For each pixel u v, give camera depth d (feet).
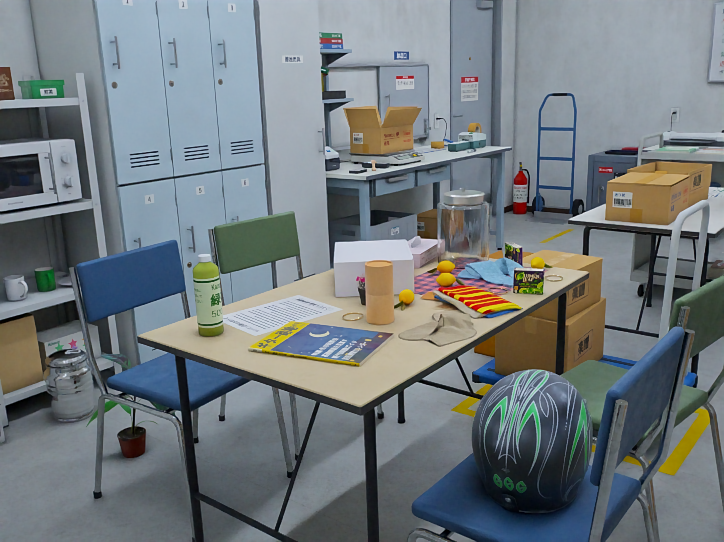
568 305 8.827
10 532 7.345
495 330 6.072
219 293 6.049
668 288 7.801
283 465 8.443
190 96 11.000
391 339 5.854
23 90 9.729
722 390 9.989
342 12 15.971
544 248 18.471
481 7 21.010
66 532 7.311
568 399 4.858
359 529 7.188
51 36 10.402
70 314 11.768
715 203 11.208
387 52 17.436
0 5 10.263
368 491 5.183
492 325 6.096
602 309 9.581
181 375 6.372
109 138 10.092
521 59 22.487
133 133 10.307
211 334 6.060
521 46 22.393
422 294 7.021
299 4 12.551
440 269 7.684
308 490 7.907
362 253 7.277
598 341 9.623
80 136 10.513
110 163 10.186
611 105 21.080
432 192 19.858
